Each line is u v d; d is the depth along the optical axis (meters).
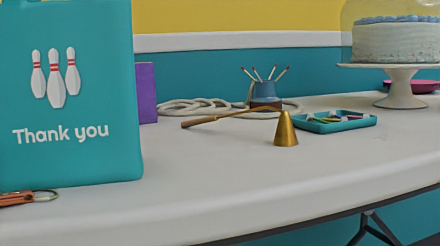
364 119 0.561
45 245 0.270
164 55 0.898
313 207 0.344
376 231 0.923
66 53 0.335
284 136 0.479
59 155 0.345
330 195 0.349
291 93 1.022
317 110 0.763
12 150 0.331
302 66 1.022
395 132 0.519
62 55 0.334
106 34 0.343
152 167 0.415
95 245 0.283
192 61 0.922
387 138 0.486
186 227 0.306
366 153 0.422
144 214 0.296
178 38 0.897
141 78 0.685
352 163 0.388
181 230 0.305
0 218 0.273
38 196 0.326
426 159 0.393
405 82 0.744
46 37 0.328
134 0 0.857
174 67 0.910
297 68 1.018
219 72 0.948
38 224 0.271
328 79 1.055
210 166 0.410
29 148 0.336
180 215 0.303
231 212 0.317
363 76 1.096
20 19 0.318
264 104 0.763
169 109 0.887
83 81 0.343
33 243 0.266
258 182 0.349
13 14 0.316
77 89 0.342
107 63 0.347
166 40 0.888
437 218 1.318
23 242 0.264
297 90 1.026
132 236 0.292
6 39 0.317
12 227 0.264
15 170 0.333
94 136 0.353
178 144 0.522
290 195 0.335
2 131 0.325
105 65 0.347
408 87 0.745
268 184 0.342
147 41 0.874
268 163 0.410
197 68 0.928
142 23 0.871
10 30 0.317
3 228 0.261
